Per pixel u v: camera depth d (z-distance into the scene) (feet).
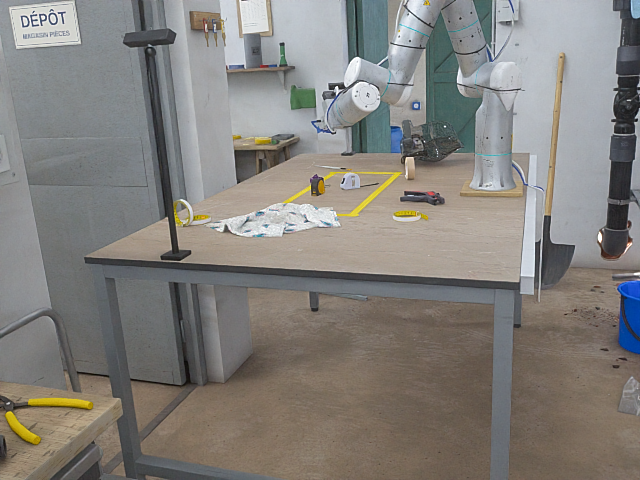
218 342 8.965
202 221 6.535
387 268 4.905
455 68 22.471
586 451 7.157
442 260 5.015
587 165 12.355
